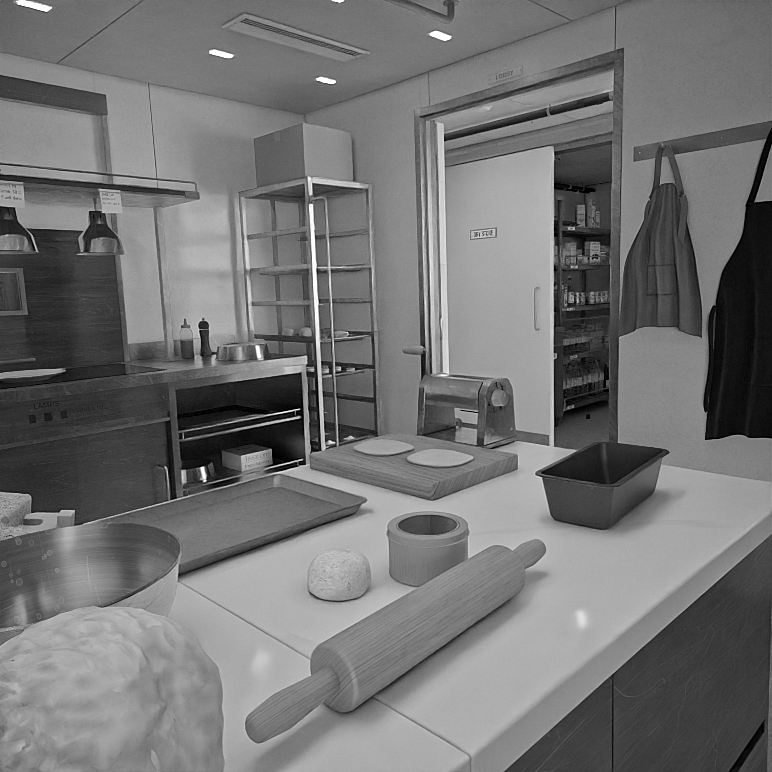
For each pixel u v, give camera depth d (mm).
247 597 799
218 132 3346
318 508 1111
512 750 560
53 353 2851
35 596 721
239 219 3464
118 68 2872
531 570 845
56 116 2821
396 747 531
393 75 3077
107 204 2472
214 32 2511
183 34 2521
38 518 843
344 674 561
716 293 2288
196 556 927
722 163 2228
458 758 516
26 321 2769
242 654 674
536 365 4292
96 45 2609
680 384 2411
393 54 2804
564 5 2384
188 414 3151
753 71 2135
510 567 743
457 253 4639
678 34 2279
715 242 2271
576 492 977
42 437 2315
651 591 779
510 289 4363
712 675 982
